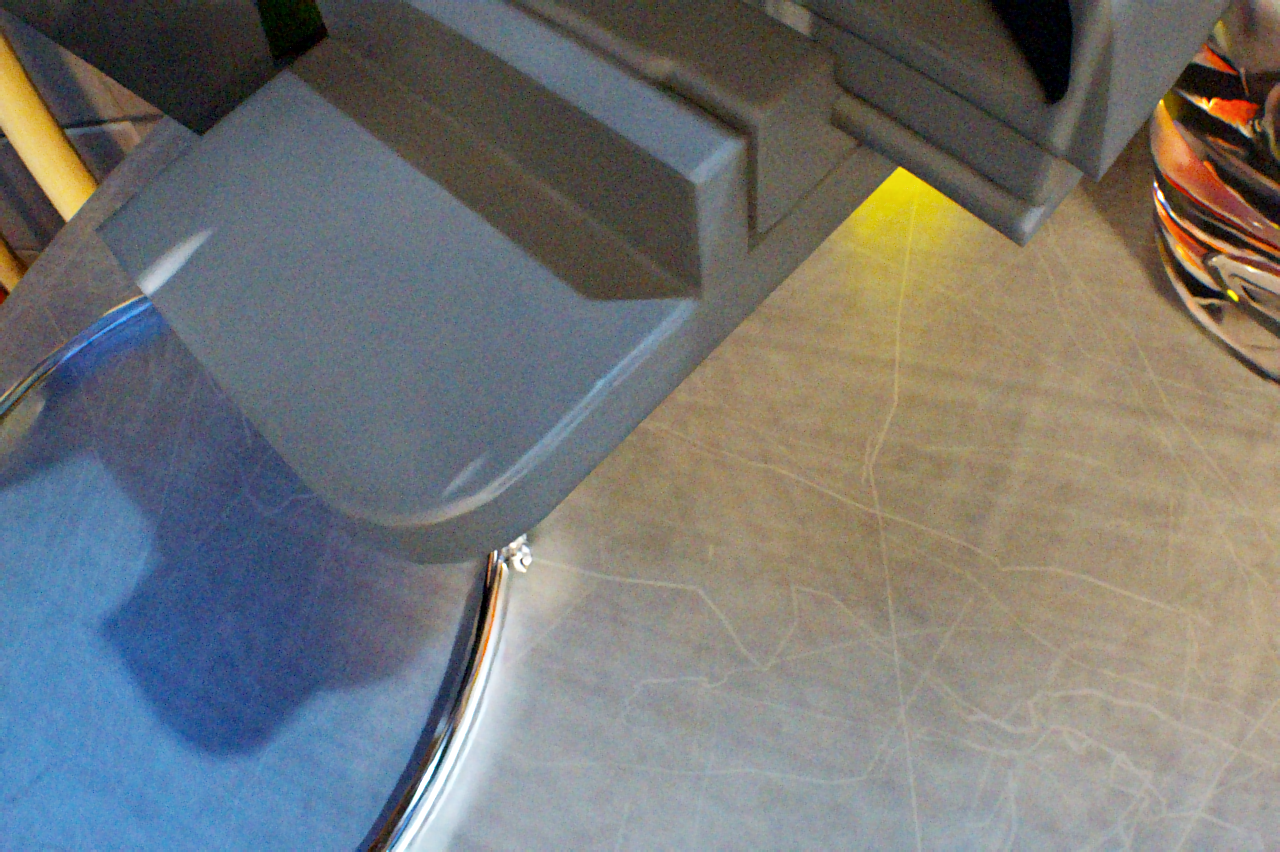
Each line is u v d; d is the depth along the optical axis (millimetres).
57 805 116
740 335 134
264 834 106
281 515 137
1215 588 94
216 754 115
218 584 132
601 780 101
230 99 143
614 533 120
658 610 112
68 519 150
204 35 133
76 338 176
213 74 138
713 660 106
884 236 138
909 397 120
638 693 106
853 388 123
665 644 109
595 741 104
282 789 110
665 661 108
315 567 129
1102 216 130
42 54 571
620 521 121
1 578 147
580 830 98
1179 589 95
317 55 53
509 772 104
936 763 93
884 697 98
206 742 116
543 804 101
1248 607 91
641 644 110
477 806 103
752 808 95
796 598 108
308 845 104
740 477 120
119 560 141
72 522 149
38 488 158
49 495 156
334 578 127
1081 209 131
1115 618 96
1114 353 116
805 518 114
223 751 115
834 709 99
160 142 230
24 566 147
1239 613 91
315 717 115
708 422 126
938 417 117
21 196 777
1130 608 96
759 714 101
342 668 118
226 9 133
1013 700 94
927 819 89
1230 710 86
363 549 129
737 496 118
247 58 141
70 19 114
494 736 107
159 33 127
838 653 103
